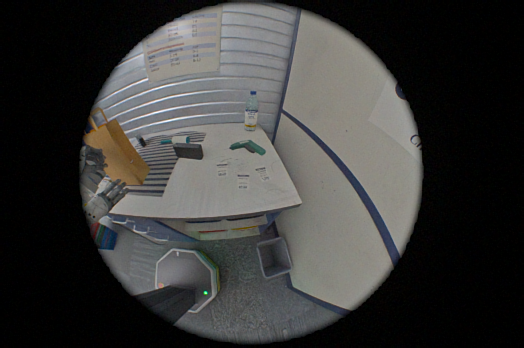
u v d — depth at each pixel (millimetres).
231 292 614
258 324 392
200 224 630
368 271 142
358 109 206
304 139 518
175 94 505
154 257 673
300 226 589
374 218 178
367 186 215
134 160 291
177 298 275
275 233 1003
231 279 705
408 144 87
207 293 451
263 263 834
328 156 375
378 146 171
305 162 533
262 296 602
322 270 348
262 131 703
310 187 505
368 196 208
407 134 85
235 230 916
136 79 314
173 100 528
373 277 117
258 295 609
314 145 451
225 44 349
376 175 185
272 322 403
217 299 546
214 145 543
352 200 269
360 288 137
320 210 430
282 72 525
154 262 637
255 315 461
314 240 451
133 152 278
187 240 749
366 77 137
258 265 822
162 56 288
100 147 158
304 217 554
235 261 834
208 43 320
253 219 699
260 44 373
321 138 400
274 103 705
